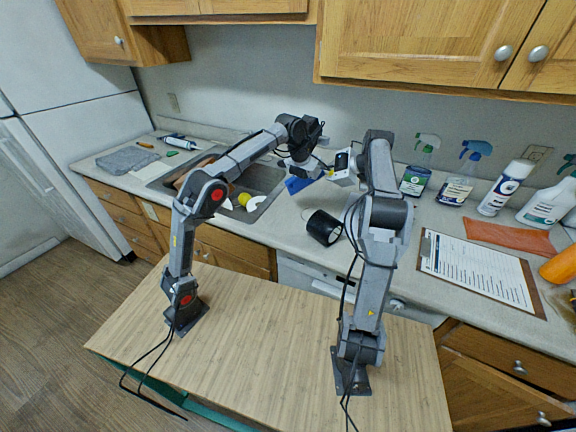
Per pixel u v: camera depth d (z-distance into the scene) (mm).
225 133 1419
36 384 1221
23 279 1725
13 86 1022
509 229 848
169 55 1125
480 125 856
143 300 672
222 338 590
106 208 1433
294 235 831
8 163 1412
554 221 822
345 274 726
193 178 472
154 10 829
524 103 771
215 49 1148
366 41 612
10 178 1635
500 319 592
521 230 833
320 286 851
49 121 1158
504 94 565
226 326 613
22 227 1766
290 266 895
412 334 597
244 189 1397
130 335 596
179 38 1147
